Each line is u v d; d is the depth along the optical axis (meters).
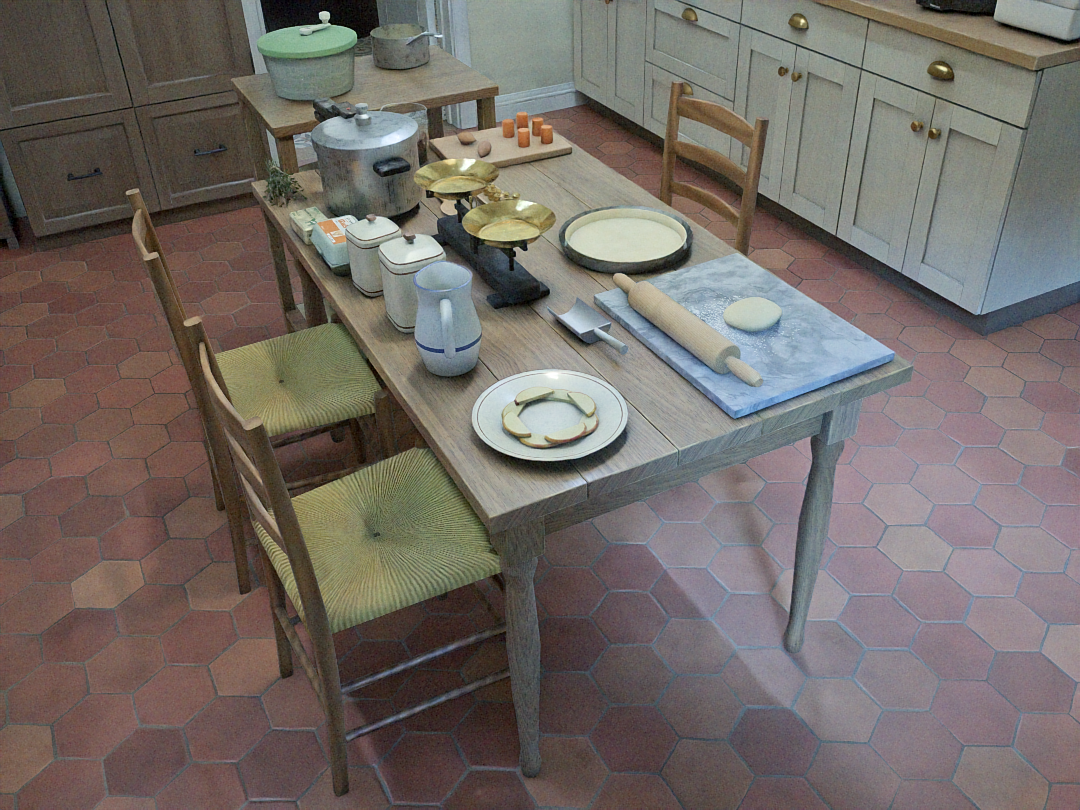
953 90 2.934
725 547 2.439
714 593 2.315
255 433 1.412
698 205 4.070
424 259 1.769
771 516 2.526
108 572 2.428
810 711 2.041
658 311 1.755
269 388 2.276
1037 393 2.929
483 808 1.883
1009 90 2.765
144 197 3.918
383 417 2.220
